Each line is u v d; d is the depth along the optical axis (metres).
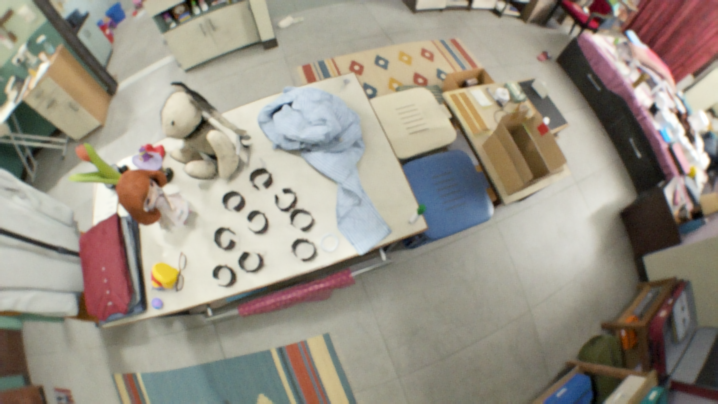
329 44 1.975
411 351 1.293
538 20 2.282
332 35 2.016
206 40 1.693
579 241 1.484
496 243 1.482
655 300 0.994
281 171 0.796
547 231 1.507
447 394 1.209
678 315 0.792
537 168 1.048
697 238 0.818
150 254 0.703
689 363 0.562
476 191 1.024
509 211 1.546
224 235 0.731
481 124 1.184
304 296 0.777
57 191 1.544
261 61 1.915
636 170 1.568
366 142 0.830
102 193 0.761
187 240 0.722
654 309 0.919
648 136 1.348
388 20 2.106
